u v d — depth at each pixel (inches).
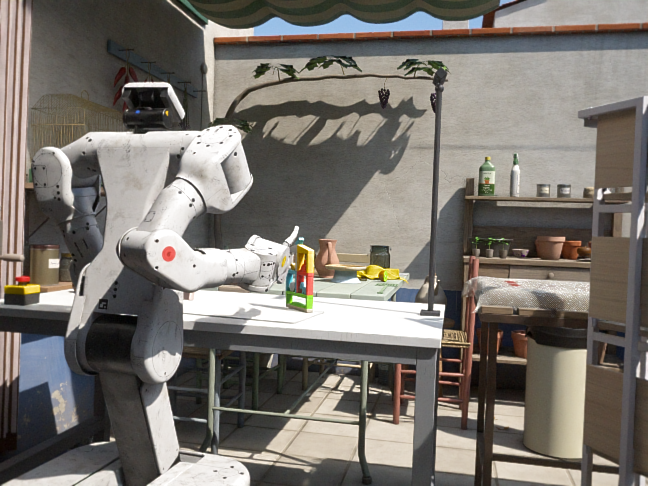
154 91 55.90
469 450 107.21
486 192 147.01
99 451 61.97
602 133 56.24
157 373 51.70
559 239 133.43
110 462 59.56
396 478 93.95
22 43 88.85
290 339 59.41
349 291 93.15
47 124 92.67
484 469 68.22
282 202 162.90
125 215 53.42
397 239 156.57
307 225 161.56
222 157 48.62
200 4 140.36
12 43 86.87
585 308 65.49
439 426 119.93
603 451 55.37
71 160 55.98
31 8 88.65
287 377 154.88
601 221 57.67
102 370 53.19
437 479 94.12
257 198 164.37
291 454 102.37
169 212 46.45
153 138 53.80
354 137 158.41
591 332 58.02
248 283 54.31
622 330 55.10
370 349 57.74
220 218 163.20
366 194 158.04
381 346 57.52
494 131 150.93
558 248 134.08
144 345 50.34
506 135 150.34
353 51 158.02
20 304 67.88
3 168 85.79
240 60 164.62
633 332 51.82
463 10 136.92
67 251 105.99
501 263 132.18
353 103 158.29
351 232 159.08
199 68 156.76
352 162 158.66
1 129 85.48
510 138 150.16
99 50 112.97
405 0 135.80
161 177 53.19
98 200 60.67
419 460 56.97
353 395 140.20
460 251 153.26
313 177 160.95
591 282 57.08
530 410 108.31
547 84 148.07
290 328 59.02
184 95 148.81
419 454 56.96
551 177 148.30
